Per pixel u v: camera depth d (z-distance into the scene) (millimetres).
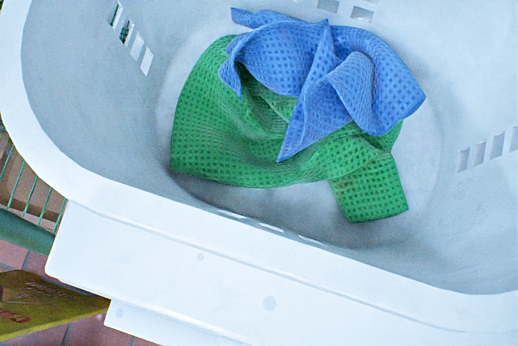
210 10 535
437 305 289
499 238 366
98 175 307
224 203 503
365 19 555
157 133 519
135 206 302
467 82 479
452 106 501
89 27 397
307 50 473
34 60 338
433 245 428
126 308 564
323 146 474
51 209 1154
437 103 520
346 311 483
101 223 502
